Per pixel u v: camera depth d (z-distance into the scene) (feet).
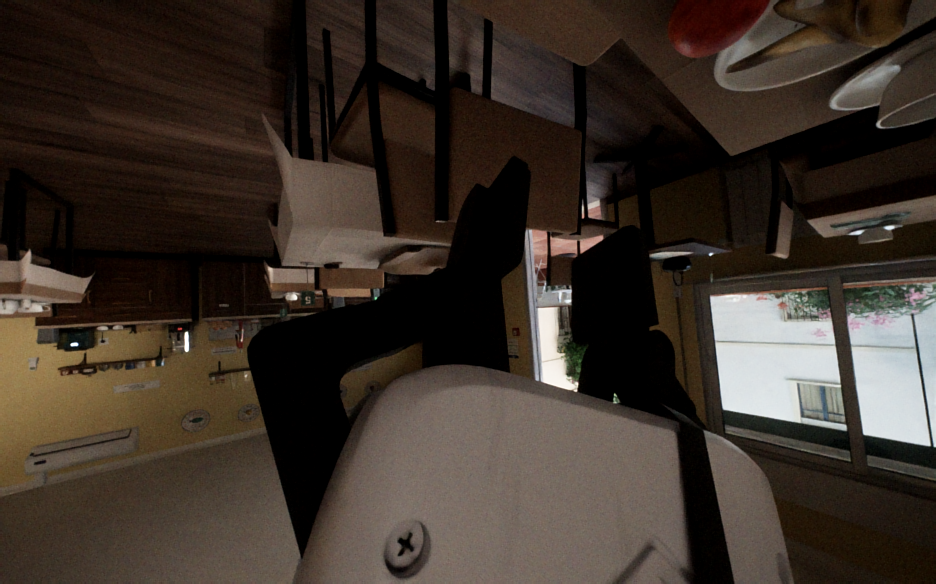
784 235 4.764
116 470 11.913
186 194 7.238
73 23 3.147
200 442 13.741
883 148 4.019
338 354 0.189
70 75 3.765
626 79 4.450
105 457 11.731
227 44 3.491
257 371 0.167
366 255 4.217
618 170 7.482
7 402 10.847
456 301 0.216
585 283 0.388
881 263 4.958
